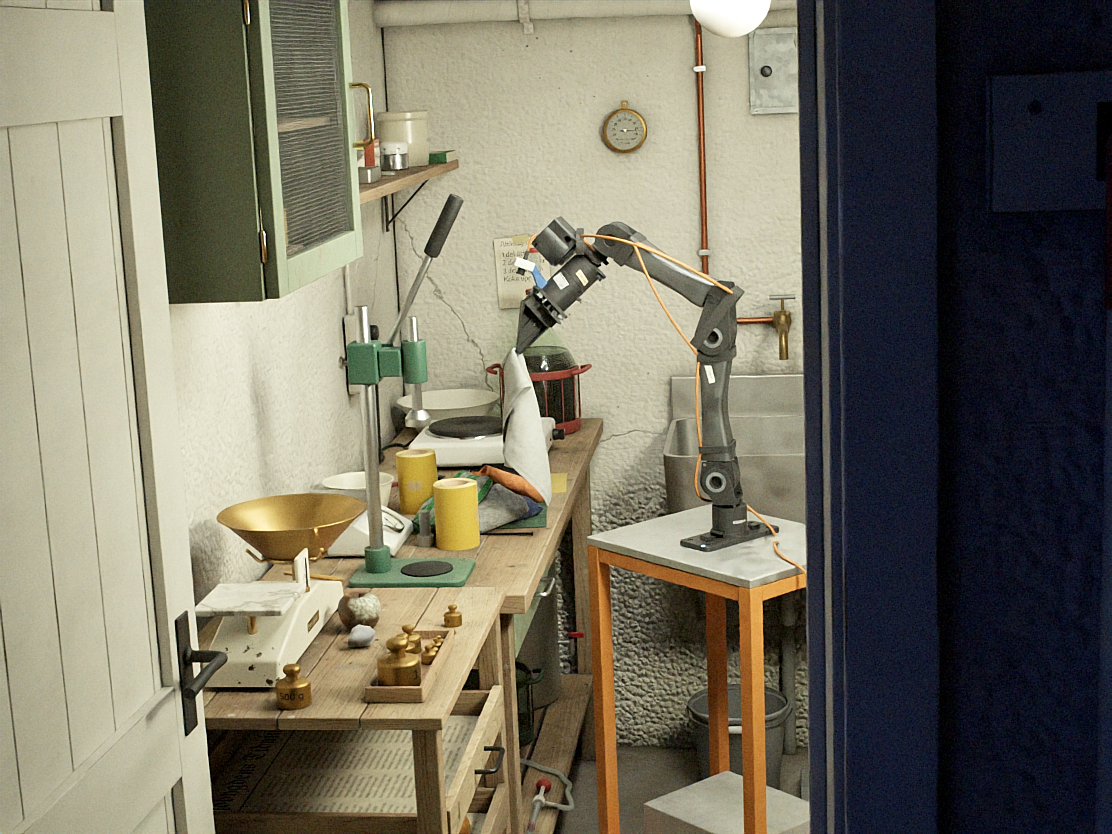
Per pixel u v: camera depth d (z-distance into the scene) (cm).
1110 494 97.8
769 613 440.9
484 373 436.9
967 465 106.0
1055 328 103.7
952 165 102.5
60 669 192.1
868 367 103.4
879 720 107.6
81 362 198.6
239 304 304.1
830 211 103.3
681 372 431.2
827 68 101.7
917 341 102.7
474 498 320.8
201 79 223.4
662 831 336.2
